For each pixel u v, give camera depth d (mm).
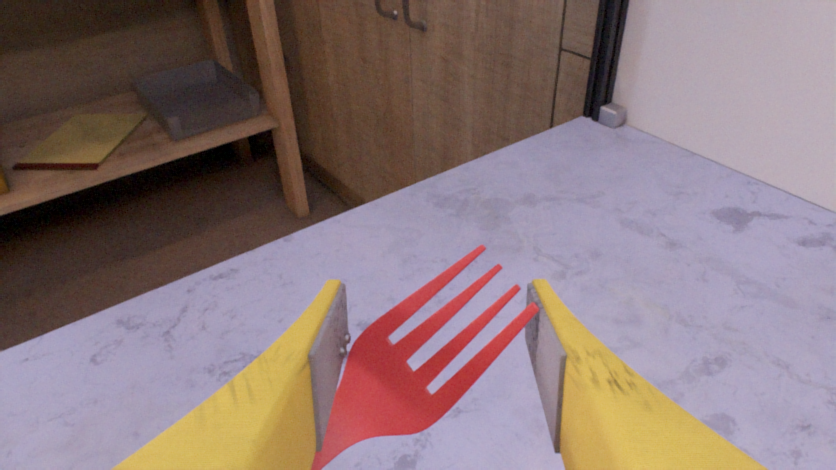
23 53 1615
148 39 1786
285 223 1763
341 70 1396
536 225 461
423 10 1050
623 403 86
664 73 537
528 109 925
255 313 393
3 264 1652
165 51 1831
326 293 135
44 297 1533
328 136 1605
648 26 533
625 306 385
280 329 380
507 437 310
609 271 414
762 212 464
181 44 1849
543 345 121
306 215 1789
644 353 353
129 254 1668
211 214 1816
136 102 1742
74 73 1711
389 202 495
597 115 595
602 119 592
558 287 402
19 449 315
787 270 408
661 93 547
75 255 1673
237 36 1902
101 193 1914
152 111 1613
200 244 1694
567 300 392
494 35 925
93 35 1694
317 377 109
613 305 386
